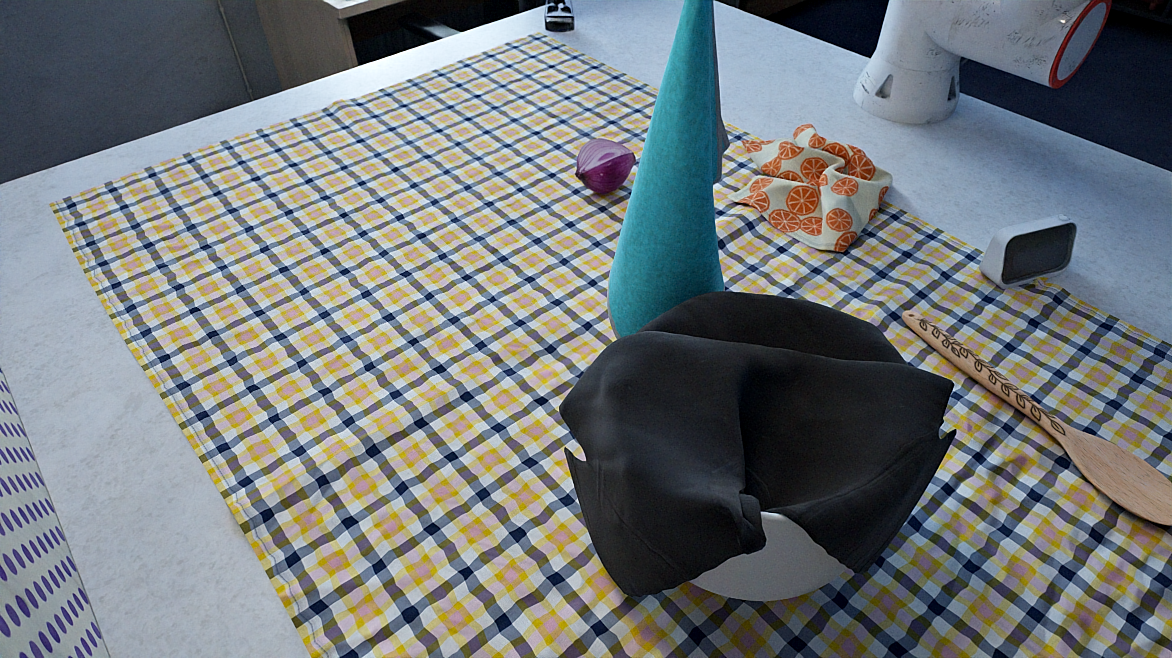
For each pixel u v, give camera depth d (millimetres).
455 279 849
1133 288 821
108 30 2007
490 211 944
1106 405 701
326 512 632
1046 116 2731
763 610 564
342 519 627
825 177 926
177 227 930
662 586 491
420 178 1002
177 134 1100
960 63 1135
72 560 603
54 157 2082
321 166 1028
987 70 3005
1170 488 620
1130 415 692
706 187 577
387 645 550
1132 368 735
